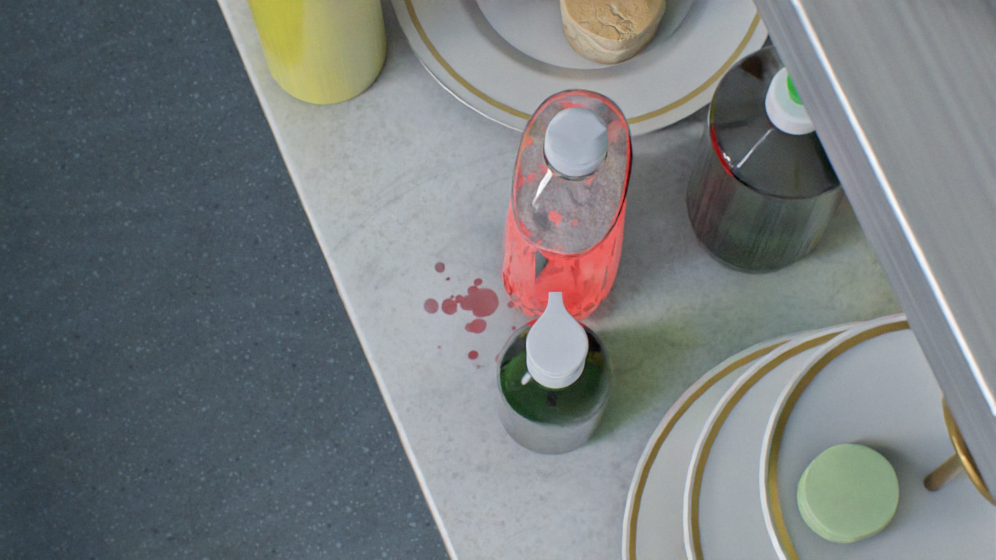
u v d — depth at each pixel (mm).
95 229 2345
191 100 2382
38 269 2334
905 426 996
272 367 2307
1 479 2277
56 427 2291
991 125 624
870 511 962
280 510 2268
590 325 1292
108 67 2392
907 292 639
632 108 1308
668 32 1333
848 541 975
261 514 2267
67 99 2383
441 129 1323
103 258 2337
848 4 633
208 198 2354
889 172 621
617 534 1260
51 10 2409
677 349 1288
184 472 2278
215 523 2265
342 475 2277
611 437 1274
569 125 1066
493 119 1302
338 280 1300
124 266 2335
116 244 2341
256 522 2265
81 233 2344
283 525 2264
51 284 2330
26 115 2378
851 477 966
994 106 625
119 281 2331
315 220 1309
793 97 1089
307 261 2336
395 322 1292
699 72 1314
